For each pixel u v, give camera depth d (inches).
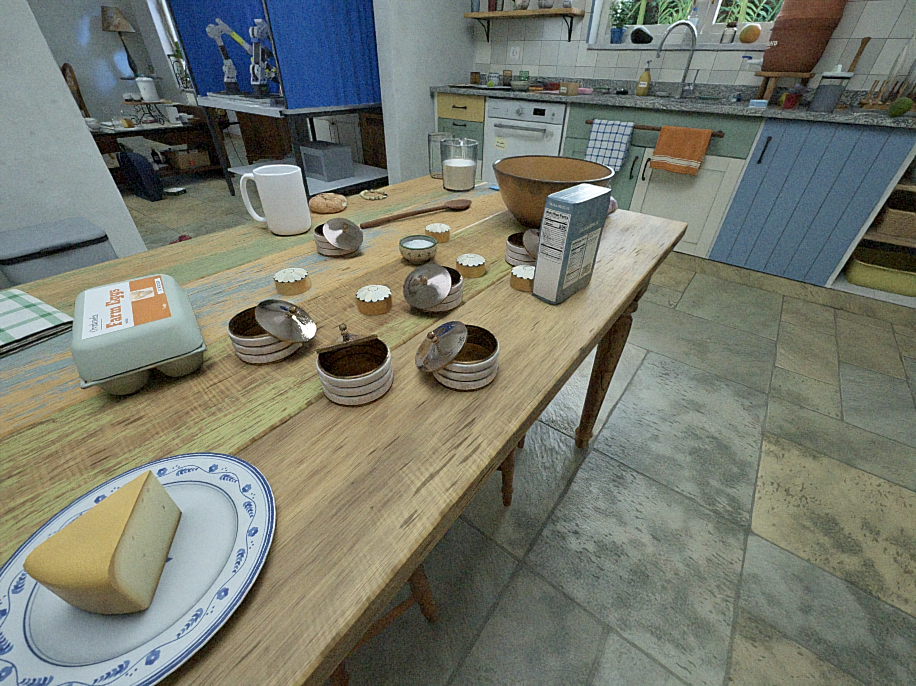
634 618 35.99
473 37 124.66
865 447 52.94
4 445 13.78
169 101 153.13
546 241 21.03
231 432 14.46
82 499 11.57
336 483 12.84
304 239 29.95
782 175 78.67
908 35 75.03
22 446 13.76
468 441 14.37
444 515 12.17
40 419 14.91
